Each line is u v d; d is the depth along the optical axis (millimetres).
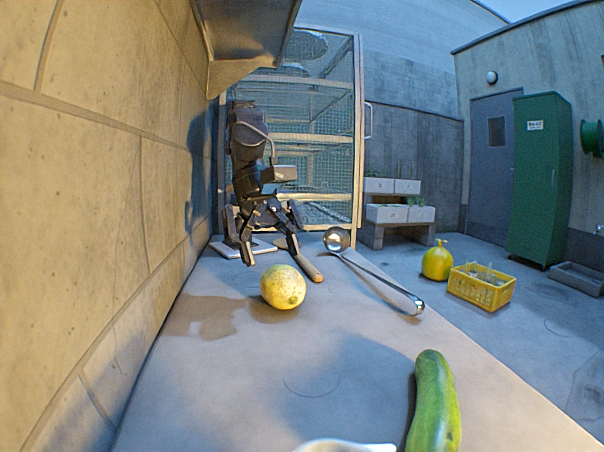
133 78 236
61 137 131
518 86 2100
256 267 614
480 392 204
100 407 146
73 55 120
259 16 495
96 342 170
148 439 153
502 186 2642
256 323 374
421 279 1820
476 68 2703
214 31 549
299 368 278
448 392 177
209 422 189
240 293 473
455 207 3446
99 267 195
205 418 193
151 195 340
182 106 473
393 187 2910
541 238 1761
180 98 451
